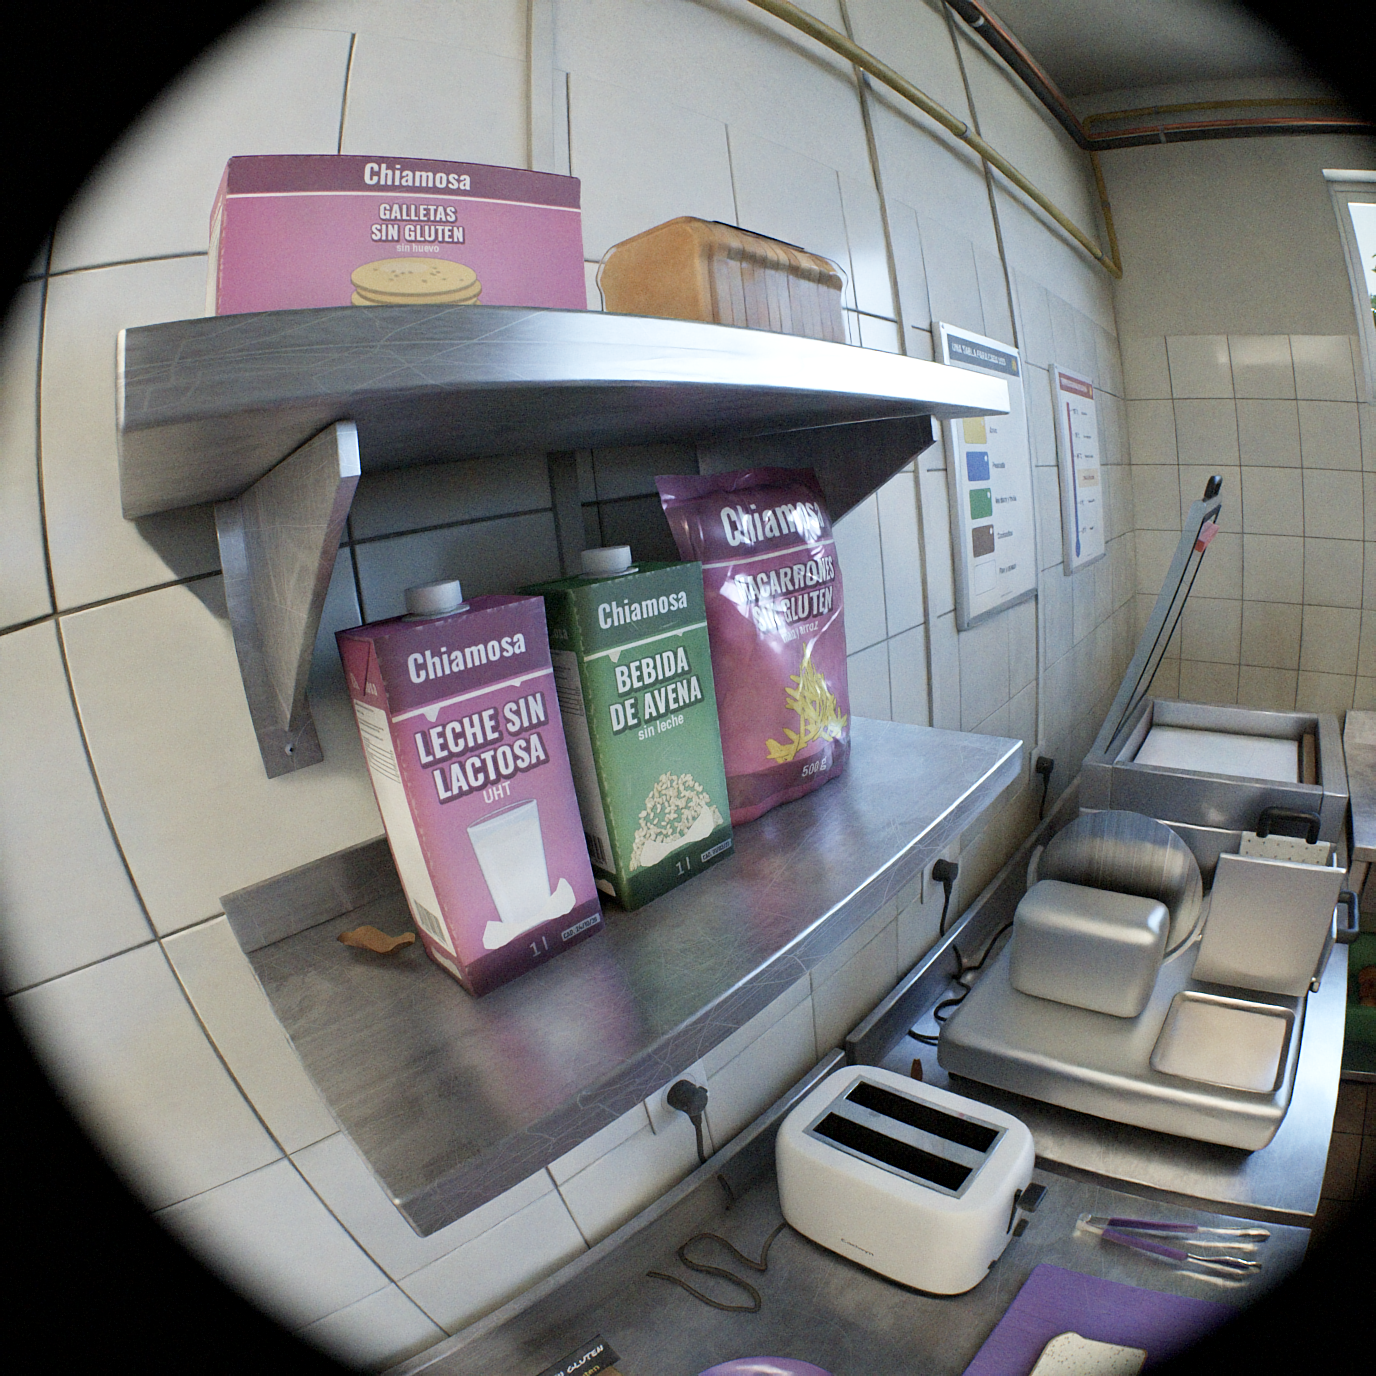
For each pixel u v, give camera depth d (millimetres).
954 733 626
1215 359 1700
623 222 533
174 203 264
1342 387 1453
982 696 1138
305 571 252
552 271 317
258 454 224
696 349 276
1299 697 1766
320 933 374
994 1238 509
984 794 533
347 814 414
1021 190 1260
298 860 386
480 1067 271
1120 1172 637
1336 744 1036
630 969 345
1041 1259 545
